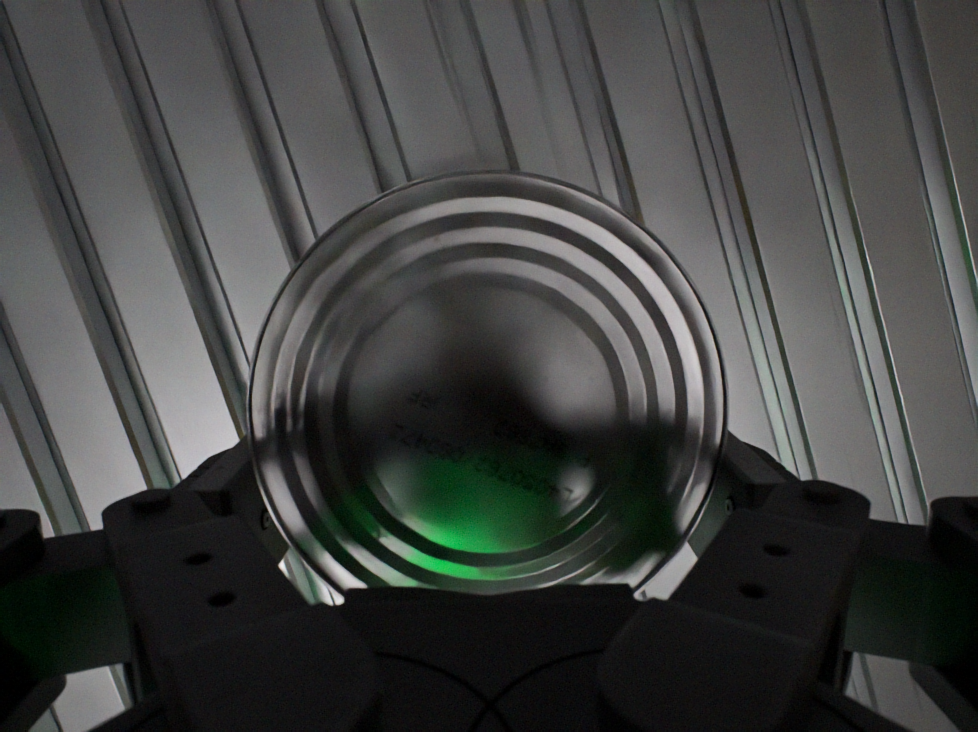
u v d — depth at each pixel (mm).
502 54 201
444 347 108
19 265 202
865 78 206
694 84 216
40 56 196
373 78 212
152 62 197
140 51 197
